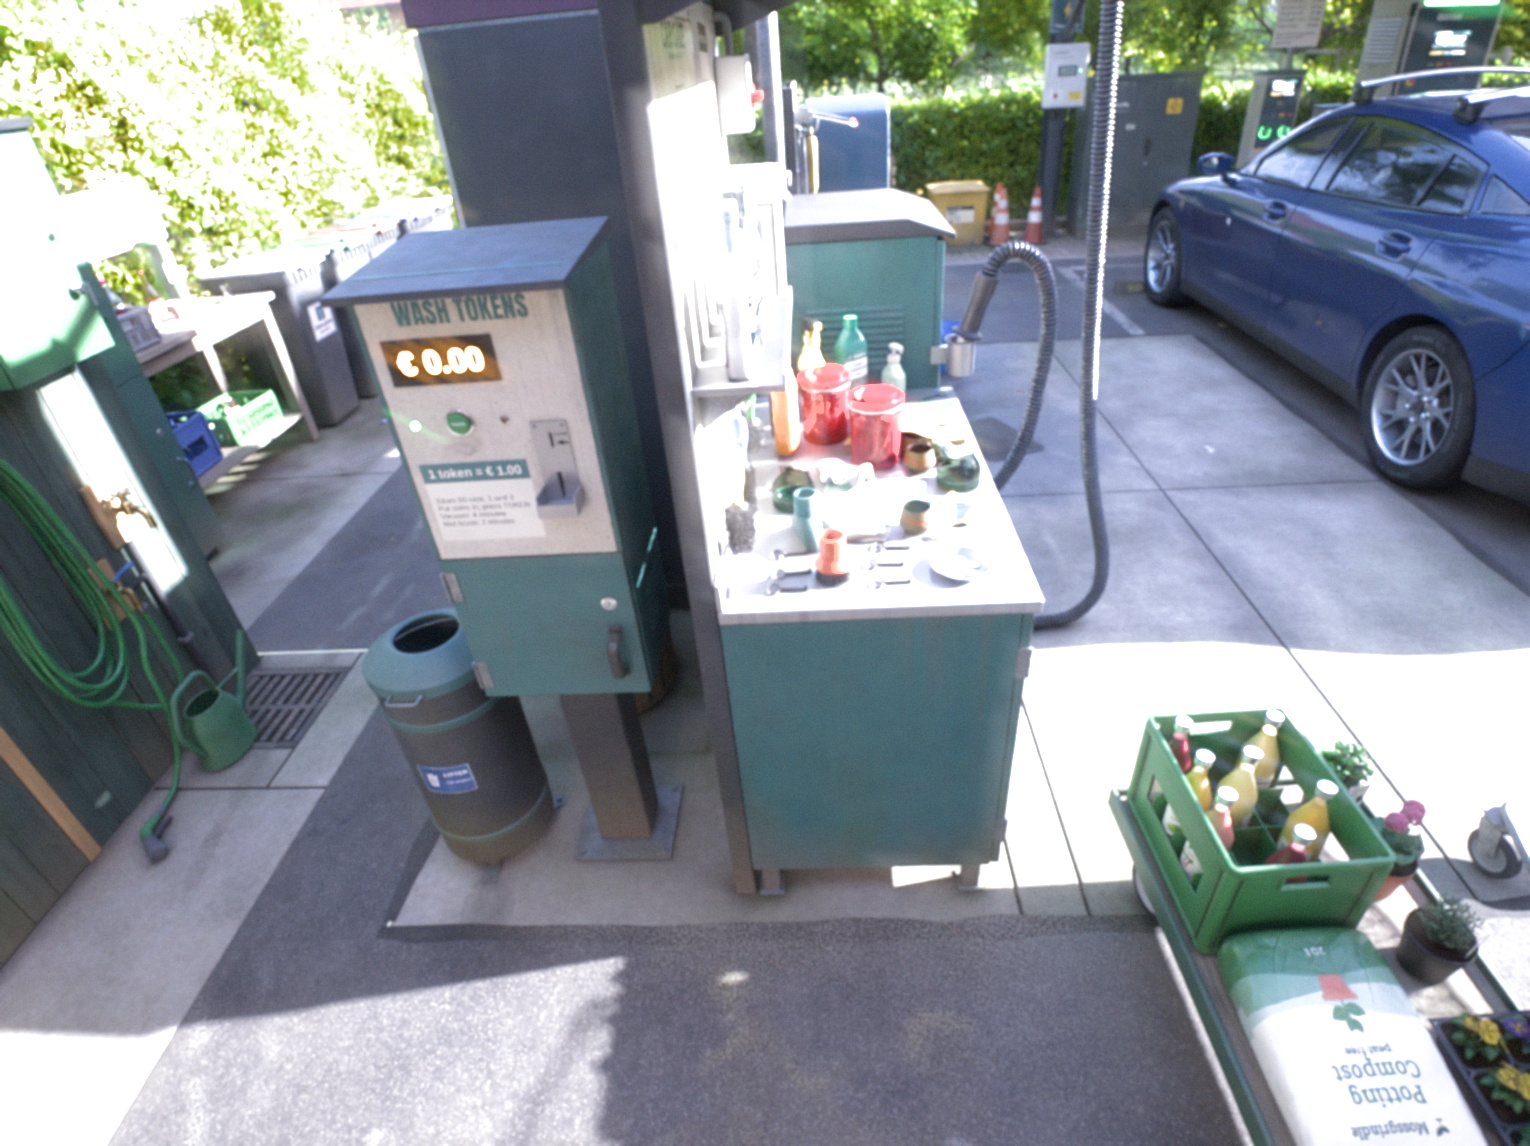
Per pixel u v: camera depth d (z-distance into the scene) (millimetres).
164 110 4791
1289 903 1428
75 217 3598
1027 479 3694
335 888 2073
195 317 3981
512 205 2236
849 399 1872
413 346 1294
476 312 1263
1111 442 3958
